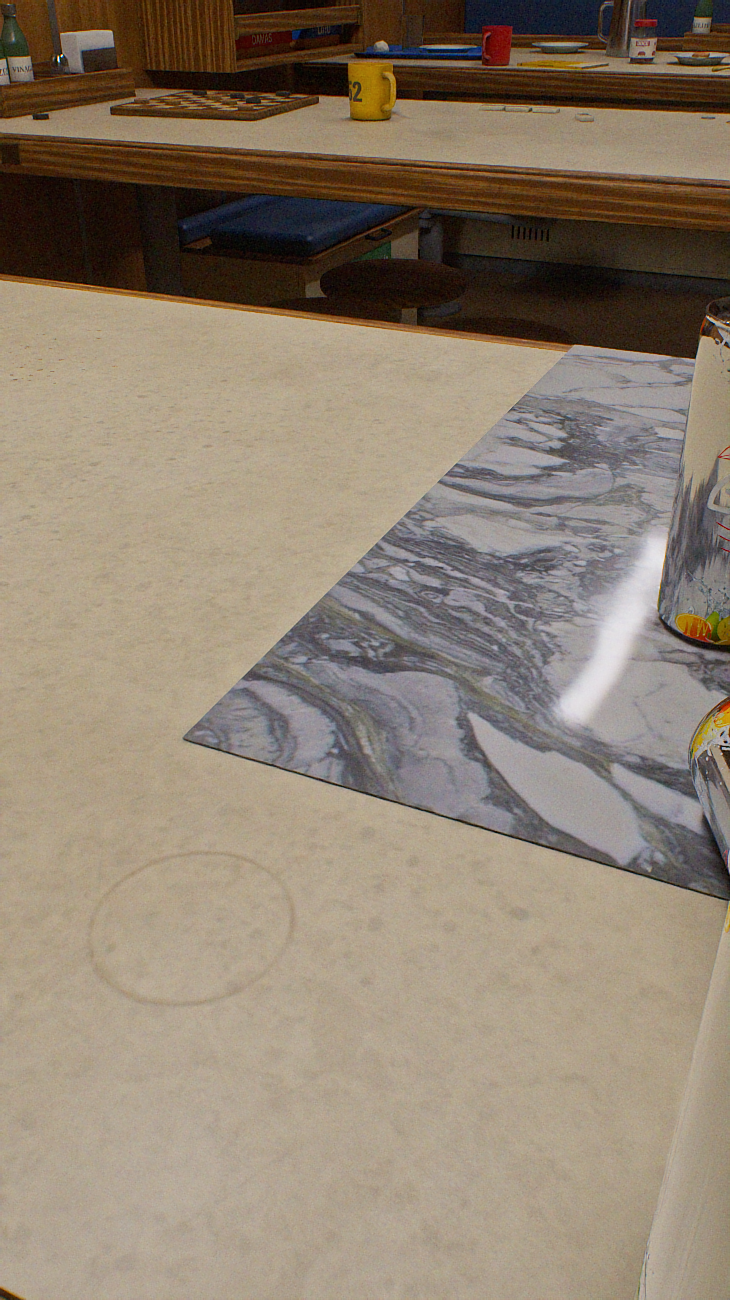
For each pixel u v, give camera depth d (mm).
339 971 315
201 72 2688
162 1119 275
